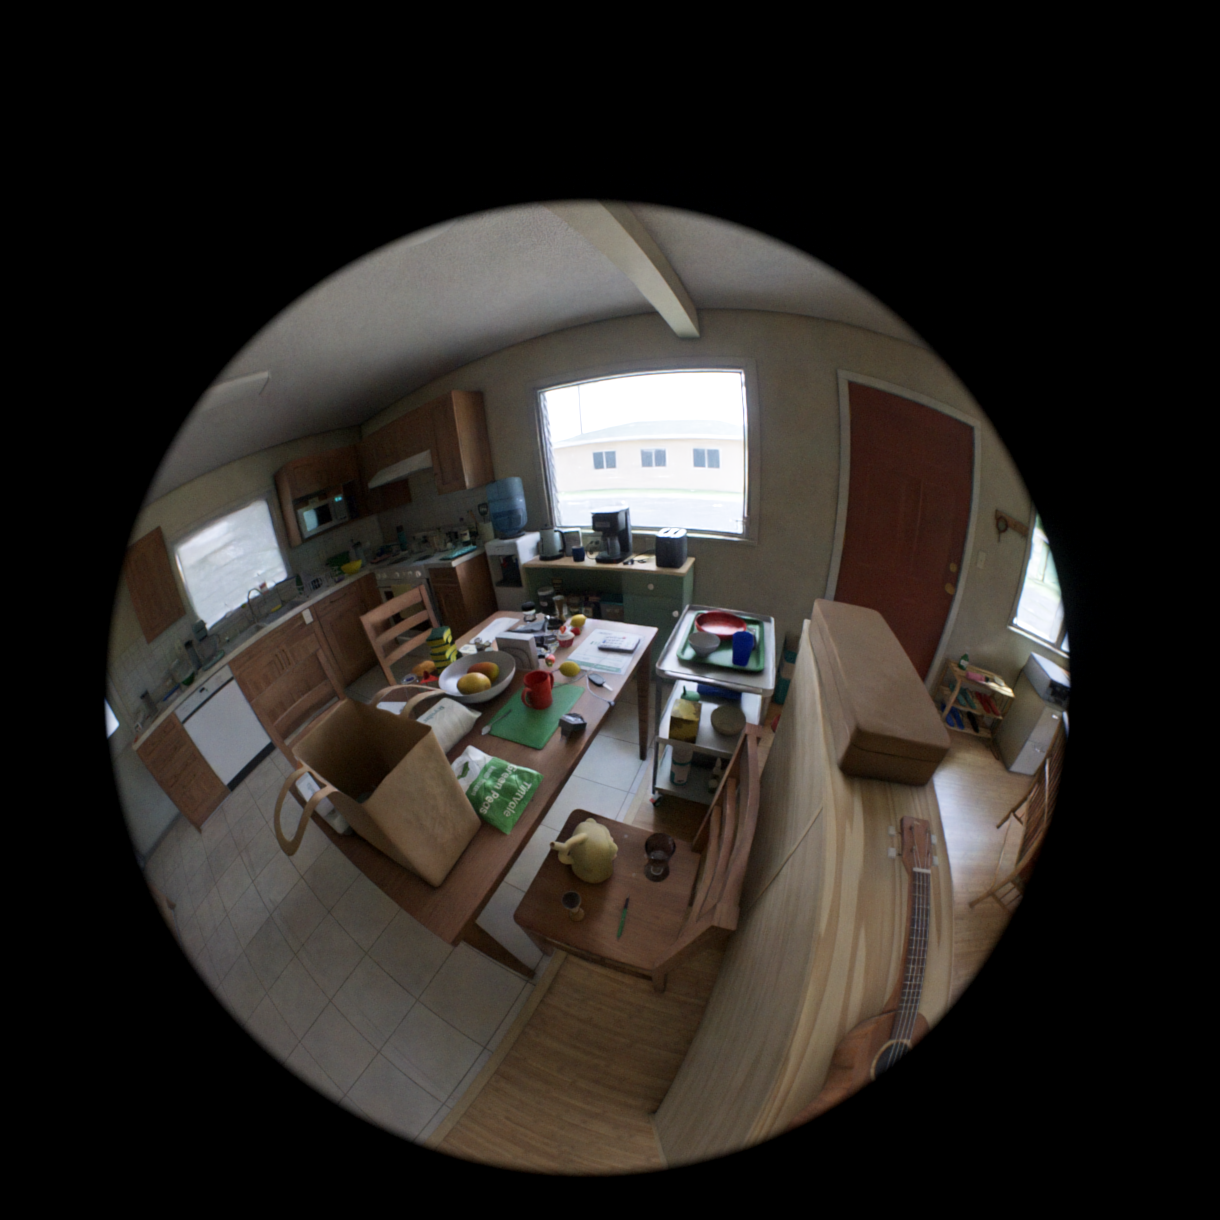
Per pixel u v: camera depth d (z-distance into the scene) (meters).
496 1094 0.584
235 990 0.587
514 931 1.152
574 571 2.530
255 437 1.318
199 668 1.543
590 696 1.100
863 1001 0.231
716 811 0.764
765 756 1.749
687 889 0.839
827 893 0.390
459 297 0.830
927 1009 0.160
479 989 0.945
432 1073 0.620
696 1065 0.505
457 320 1.070
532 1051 0.747
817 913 0.381
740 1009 0.491
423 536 2.887
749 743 0.607
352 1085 0.463
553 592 2.688
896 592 1.550
